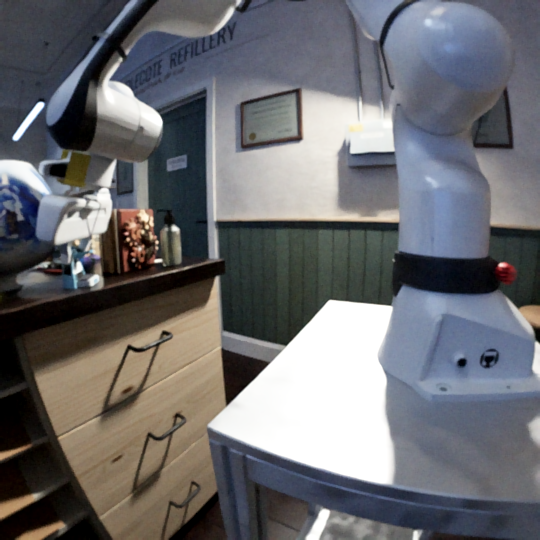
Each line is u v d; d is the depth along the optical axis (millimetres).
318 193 1598
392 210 1397
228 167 1895
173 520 609
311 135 1558
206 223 2202
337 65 1393
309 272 1695
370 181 1433
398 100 271
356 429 211
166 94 2118
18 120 3262
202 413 730
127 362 517
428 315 252
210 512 779
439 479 143
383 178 1394
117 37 249
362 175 1450
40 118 3594
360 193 1473
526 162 986
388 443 189
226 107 1828
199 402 718
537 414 172
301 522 737
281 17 1494
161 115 2316
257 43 1619
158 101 2154
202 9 289
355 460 176
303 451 191
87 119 273
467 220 232
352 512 167
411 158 290
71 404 402
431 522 136
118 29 246
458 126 236
